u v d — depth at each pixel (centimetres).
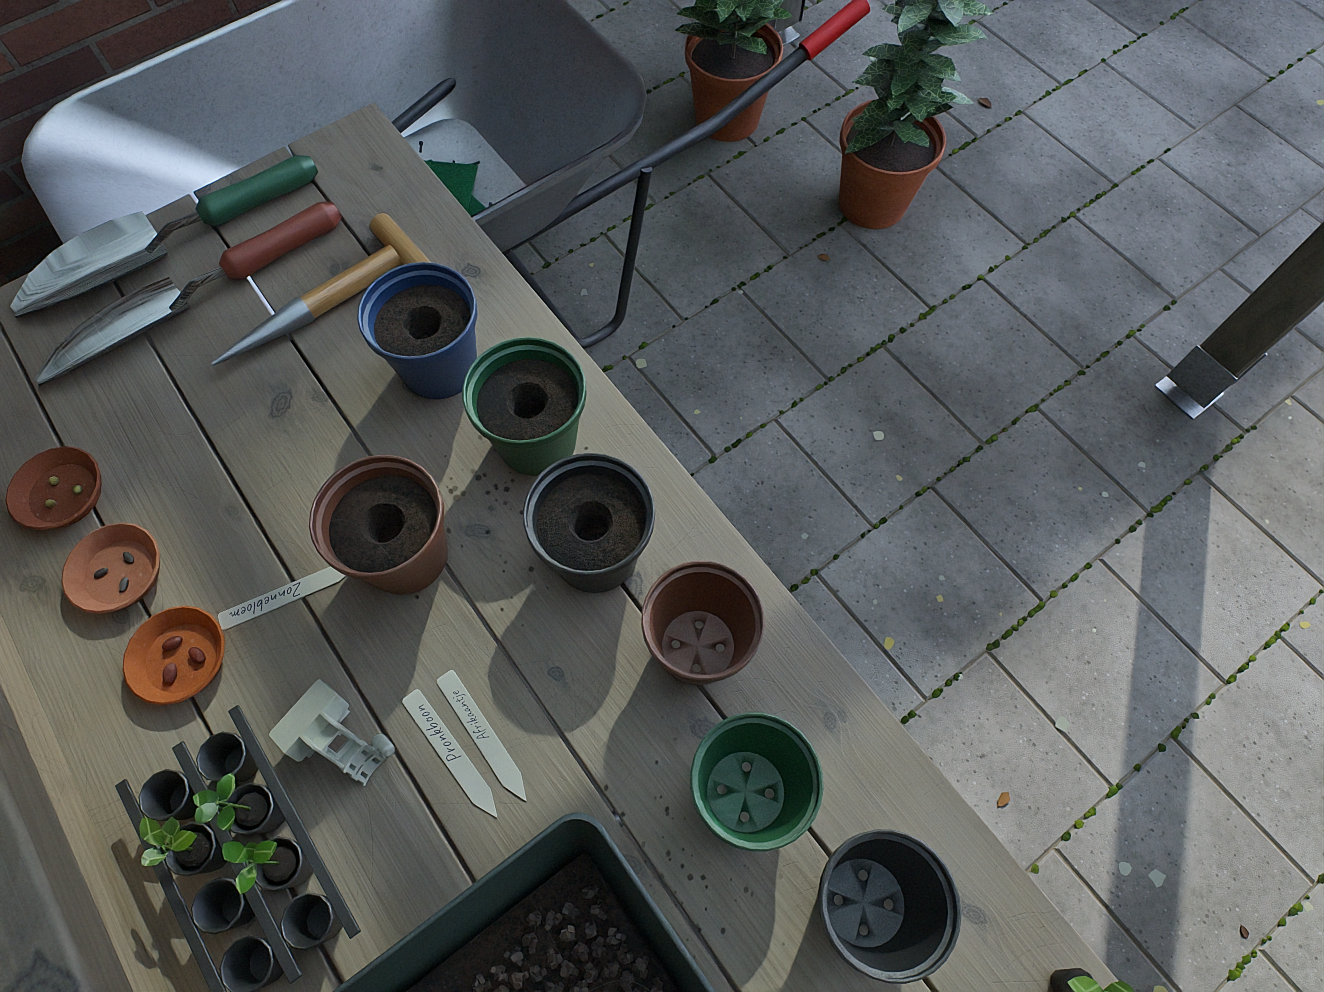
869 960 56.8
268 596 71.9
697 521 74.9
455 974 56.2
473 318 72.9
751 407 177.5
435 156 161.8
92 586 72.0
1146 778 147.2
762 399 178.3
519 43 153.1
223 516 75.1
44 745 64.9
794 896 62.6
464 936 58.4
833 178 203.3
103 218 130.2
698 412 176.9
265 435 78.4
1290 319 147.9
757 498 169.0
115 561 72.9
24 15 125.1
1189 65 219.4
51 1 125.9
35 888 21.9
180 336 82.9
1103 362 182.0
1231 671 154.7
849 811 65.0
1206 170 204.5
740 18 189.3
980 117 211.6
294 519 75.0
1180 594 160.8
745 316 186.9
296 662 69.8
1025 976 60.5
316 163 92.1
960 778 147.2
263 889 62.8
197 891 62.7
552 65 148.9
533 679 69.2
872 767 66.4
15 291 85.2
